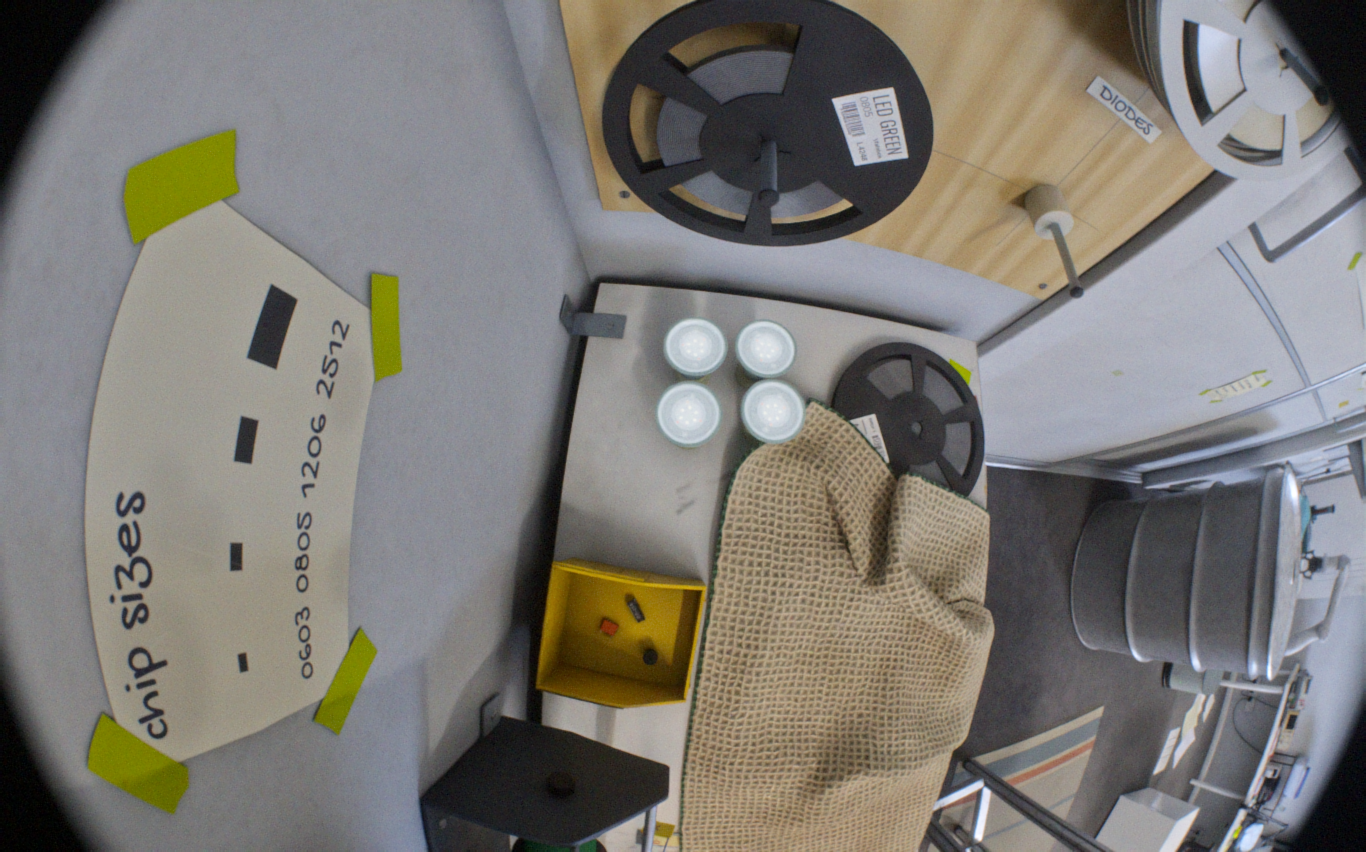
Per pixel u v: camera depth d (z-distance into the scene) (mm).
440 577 191
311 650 93
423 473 174
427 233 147
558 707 311
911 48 127
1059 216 173
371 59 75
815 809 261
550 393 354
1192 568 525
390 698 136
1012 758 904
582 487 352
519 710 305
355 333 116
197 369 53
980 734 940
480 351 219
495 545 264
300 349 90
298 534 94
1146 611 672
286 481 89
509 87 169
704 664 320
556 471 396
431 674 174
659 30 119
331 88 66
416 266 145
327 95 66
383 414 141
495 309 228
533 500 336
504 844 221
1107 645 856
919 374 369
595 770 214
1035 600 1036
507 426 271
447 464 196
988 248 258
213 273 52
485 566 248
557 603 296
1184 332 268
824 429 356
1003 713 952
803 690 315
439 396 182
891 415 360
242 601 66
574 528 345
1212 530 492
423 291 154
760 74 139
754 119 165
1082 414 625
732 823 284
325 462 107
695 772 295
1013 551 1072
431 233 149
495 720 243
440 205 150
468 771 178
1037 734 921
